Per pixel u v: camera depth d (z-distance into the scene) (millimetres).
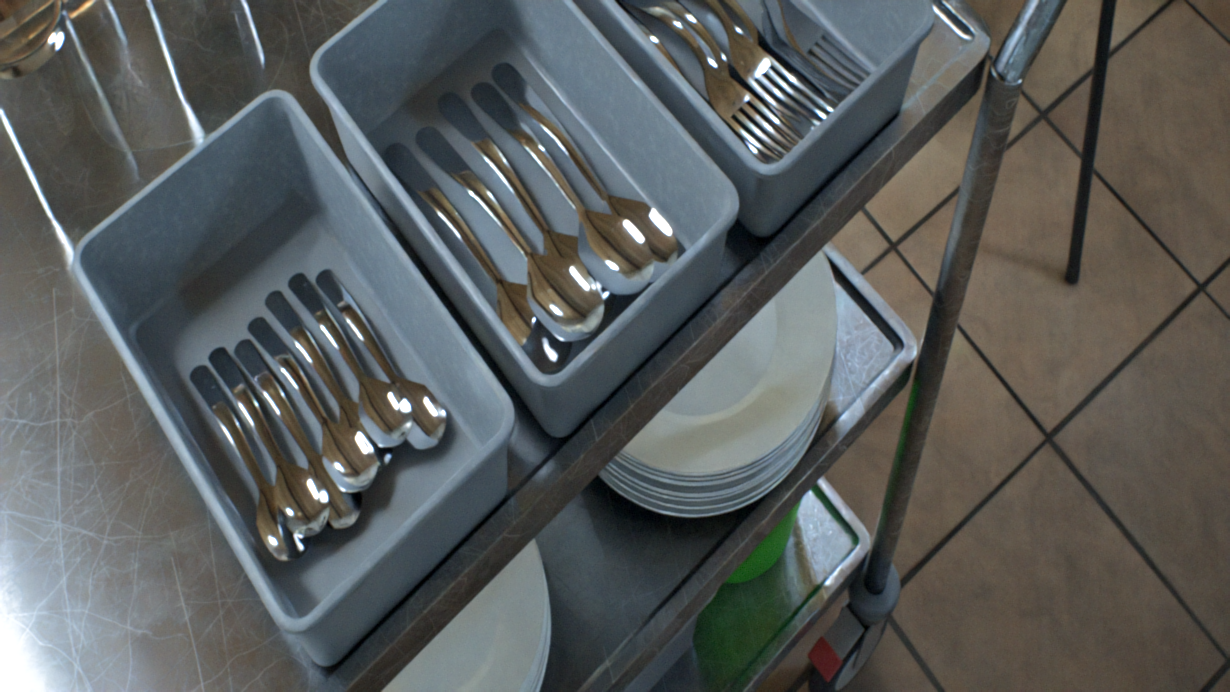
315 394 826
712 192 809
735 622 1427
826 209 860
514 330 833
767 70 899
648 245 856
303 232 878
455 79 926
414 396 817
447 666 1027
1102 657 1625
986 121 938
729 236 865
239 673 755
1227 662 1617
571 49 880
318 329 846
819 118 898
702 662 1410
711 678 1402
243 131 838
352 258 864
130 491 806
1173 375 1780
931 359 1147
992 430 1758
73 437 824
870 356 1189
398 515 789
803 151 804
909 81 911
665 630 1089
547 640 1045
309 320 849
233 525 733
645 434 1086
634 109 845
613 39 889
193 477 729
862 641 1518
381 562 706
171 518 798
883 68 826
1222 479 1715
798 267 875
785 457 1092
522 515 780
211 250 869
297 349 840
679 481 1073
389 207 863
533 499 784
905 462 1272
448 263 780
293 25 957
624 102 851
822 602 1424
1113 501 1708
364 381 814
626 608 1100
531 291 832
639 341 800
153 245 834
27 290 871
